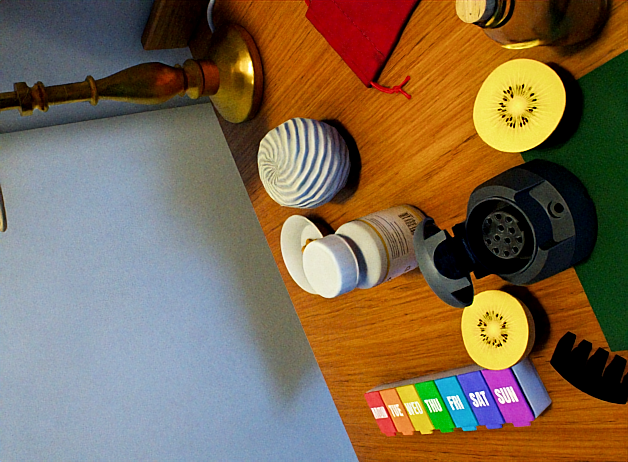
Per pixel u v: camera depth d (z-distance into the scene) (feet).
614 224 0.907
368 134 1.374
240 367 2.442
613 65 0.837
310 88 1.519
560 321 1.051
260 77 1.687
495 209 1.041
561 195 0.889
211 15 1.773
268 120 1.744
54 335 2.074
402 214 1.250
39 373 1.999
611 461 1.029
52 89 1.431
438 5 1.088
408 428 1.431
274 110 1.700
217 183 2.706
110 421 2.075
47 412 1.967
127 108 2.507
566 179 0.925
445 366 1.366
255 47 1.674
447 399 1.272
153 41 1.938
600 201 0.918
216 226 2.622
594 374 0.961
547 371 1.108
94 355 2.129
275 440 2.407
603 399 0.957
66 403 2.013
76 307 2.155
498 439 1.276
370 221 1.203
